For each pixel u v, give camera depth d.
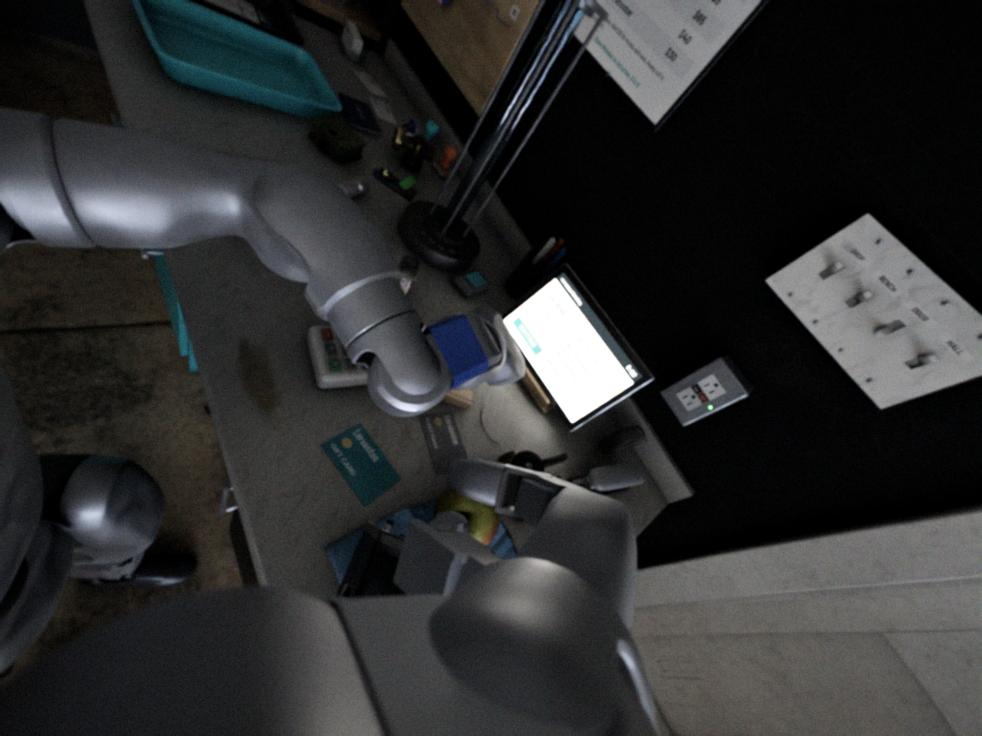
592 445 0.671
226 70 0.677
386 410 0.280
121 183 0.207
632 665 0.087
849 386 0.509
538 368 0.653
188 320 0.419
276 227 0.243
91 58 1.651
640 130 0.645
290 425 0.414
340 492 0.406
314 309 0.265
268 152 0.627
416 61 1.026
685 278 0.632
